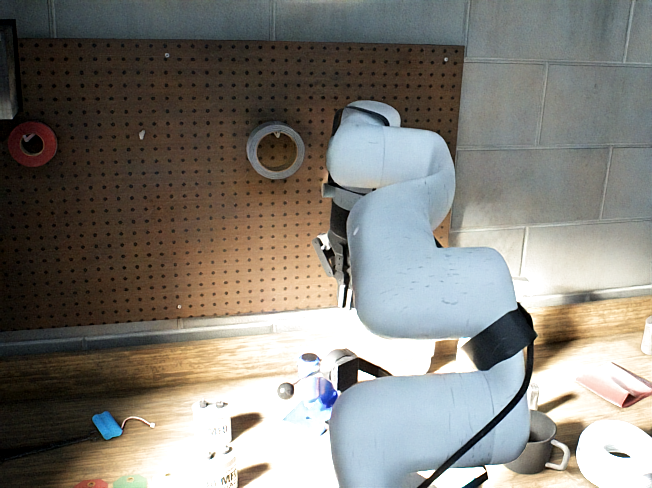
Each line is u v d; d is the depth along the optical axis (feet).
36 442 4.579
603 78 5.851
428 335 2.176
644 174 6.318
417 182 2.571
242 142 4.955
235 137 4.927
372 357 5.848
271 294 5.413
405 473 2.075
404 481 2.080
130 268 4.977
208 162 4.920
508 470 4.834
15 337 4.931
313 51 4.911
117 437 4.732
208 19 4.683
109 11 4.457
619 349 6.418
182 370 5.319
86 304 4.951
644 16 5.787
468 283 2.152
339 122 5.144
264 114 4.942
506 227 6.034
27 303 4.803
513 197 5.945
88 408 4.972
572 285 6.461
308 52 4.902
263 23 4.814
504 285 2.184
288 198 5.205
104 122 4.596
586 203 6.213
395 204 2.409
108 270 4.927
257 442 4.854
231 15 4.725
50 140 4.430
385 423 2.003
